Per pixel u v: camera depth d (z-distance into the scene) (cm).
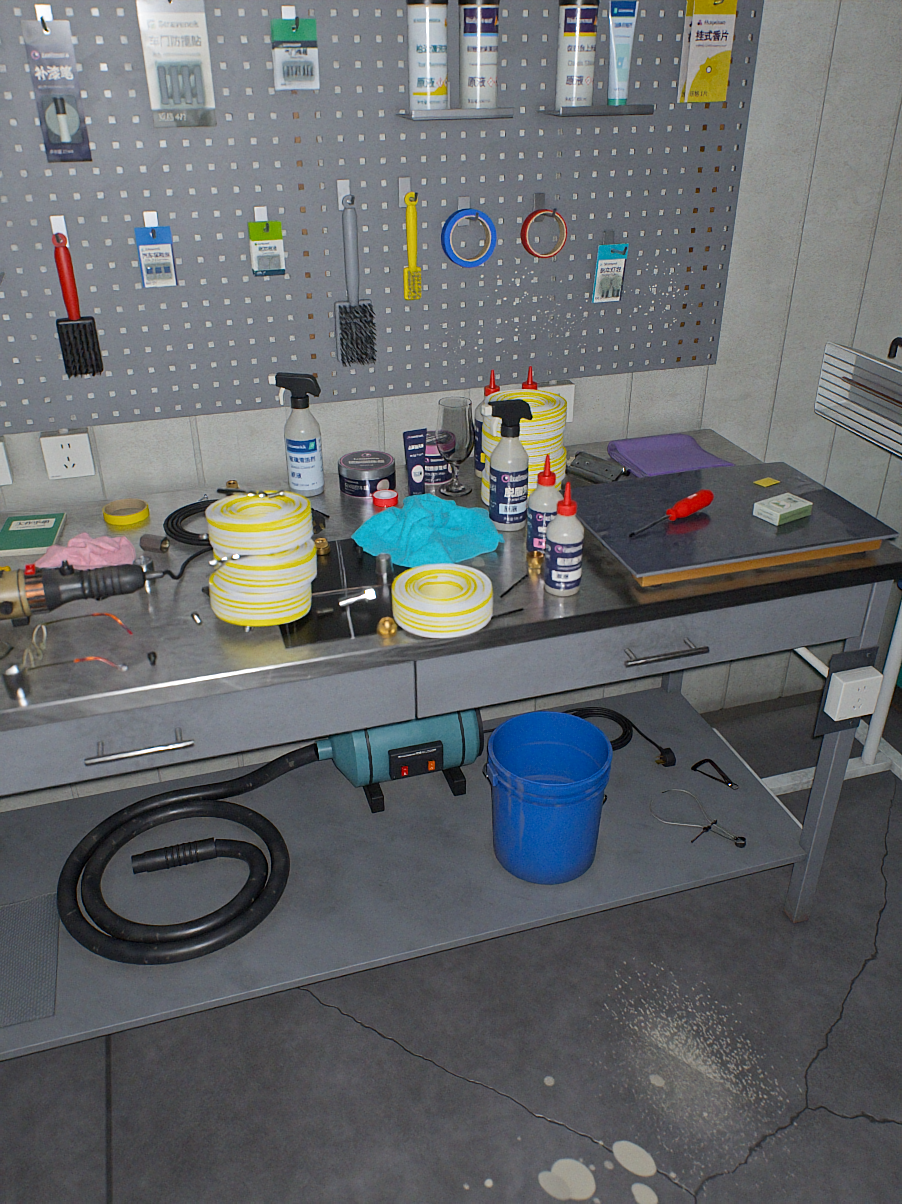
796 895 212.4
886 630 281.5
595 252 196.9
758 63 193.3
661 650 166.0
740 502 179.4
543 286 197.1
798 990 200.3
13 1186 166.6
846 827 241.7
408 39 163.4
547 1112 177.7
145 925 185.5
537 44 175.2
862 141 207.6
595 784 188.6
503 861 201.6
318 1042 190.4
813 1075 183.9
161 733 144.7
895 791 253.2
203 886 198.8
